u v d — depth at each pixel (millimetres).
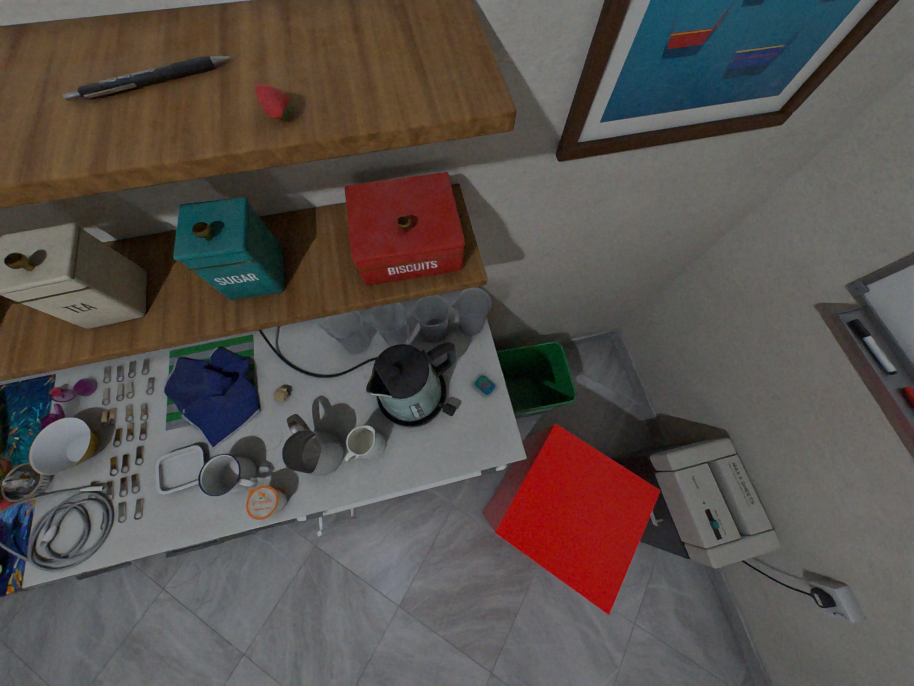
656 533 1403
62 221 560
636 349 1794
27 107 309
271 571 1547
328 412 911
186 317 565
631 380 1871
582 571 1069
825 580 1065
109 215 570
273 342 975
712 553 1121
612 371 1914
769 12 509
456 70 342
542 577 1566
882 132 748
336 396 926
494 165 662
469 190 706
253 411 898
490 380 953
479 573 1565
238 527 814
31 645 1435
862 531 948
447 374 955
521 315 1400
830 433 975
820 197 881
